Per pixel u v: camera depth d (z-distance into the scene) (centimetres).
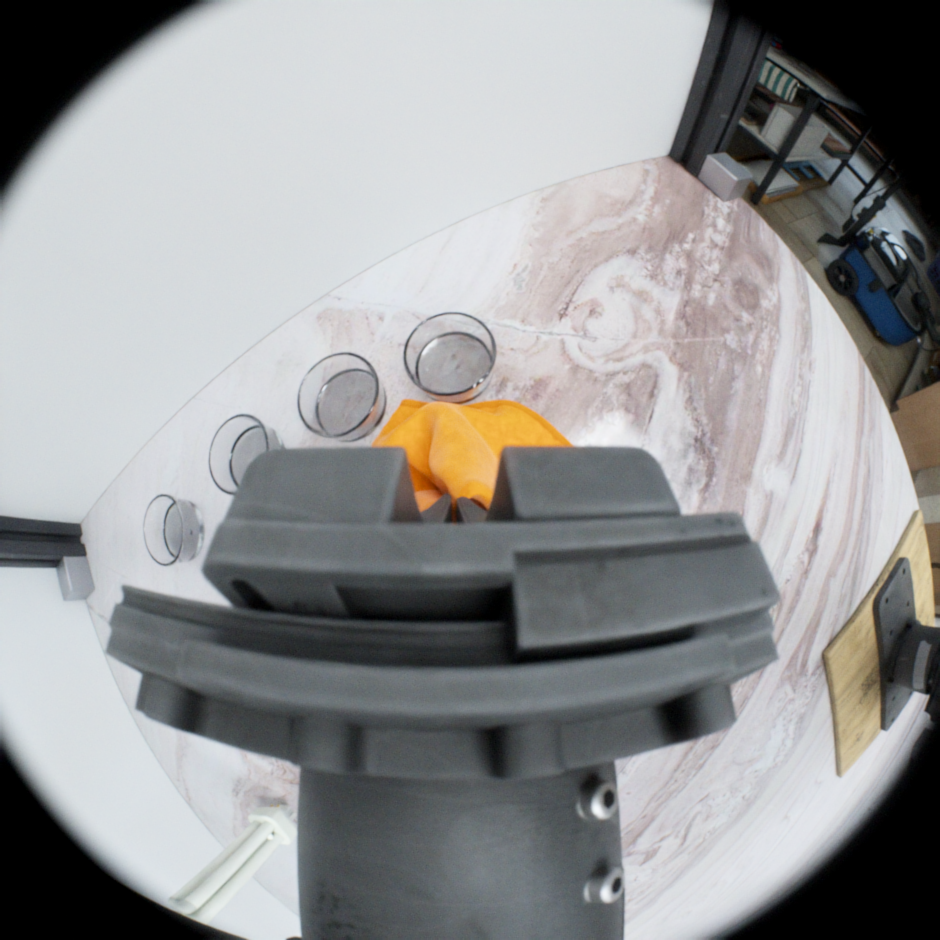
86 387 17.0
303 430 24.8
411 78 12.4
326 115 12.7
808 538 19.5
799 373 21.3
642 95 17.2
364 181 18.4
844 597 18.1
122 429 23.1
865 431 19.6
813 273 94.1
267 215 16.9
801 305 21.9
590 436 22.6
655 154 25.1
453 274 25.3
